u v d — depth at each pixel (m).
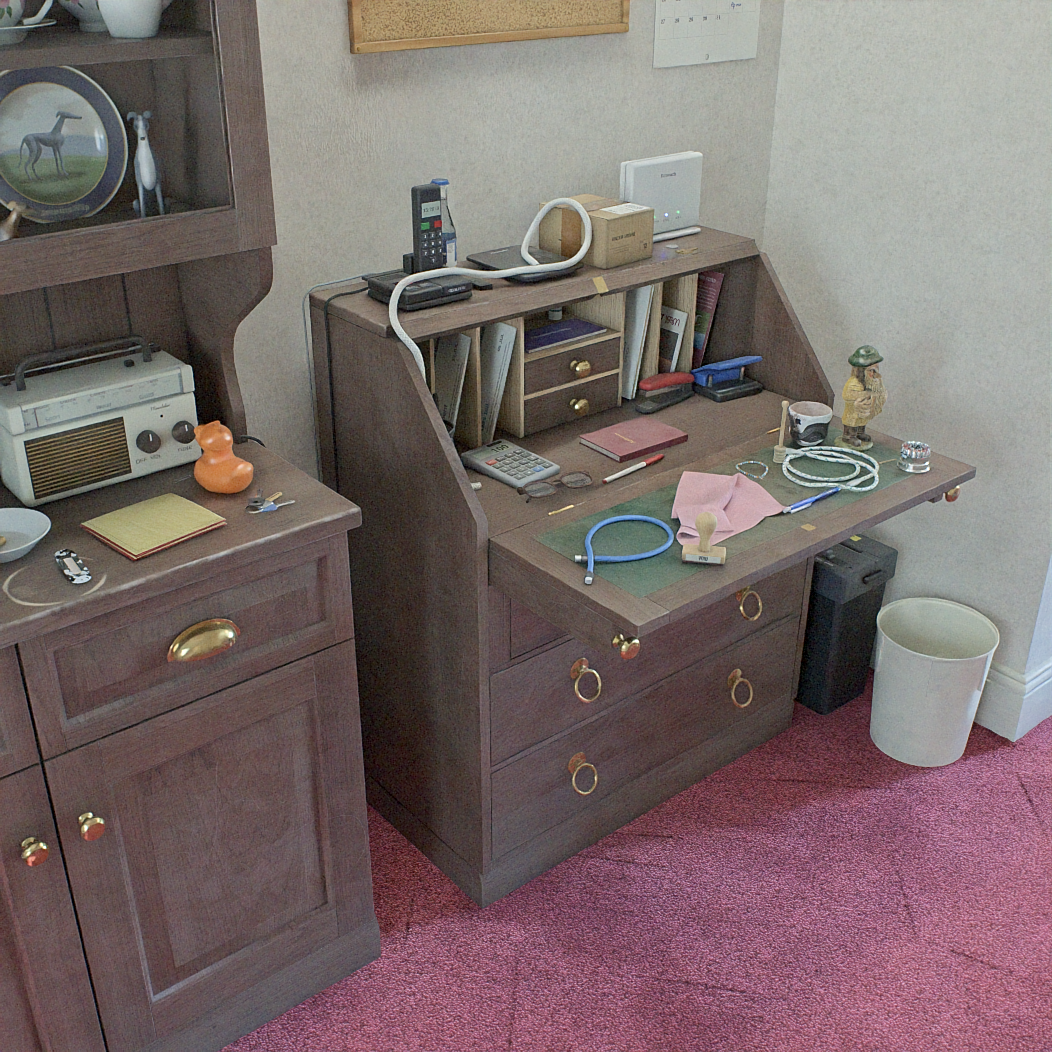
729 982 2.030
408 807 2.289
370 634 2.202
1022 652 2.543
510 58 2.144
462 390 2.117
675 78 2.411
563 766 2.175
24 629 1.412
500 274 2.035
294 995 1.972
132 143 1.727
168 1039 1.831
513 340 2.107
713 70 2.470
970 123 2.294
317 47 1.904
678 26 2.363
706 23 2.407
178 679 1.610
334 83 1.945
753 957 2.078
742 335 2.415
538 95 2.211
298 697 1.747
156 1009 1.785
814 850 2.313
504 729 2.034
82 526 1.599
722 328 2.451
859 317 2.617
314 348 2.054
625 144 2.389
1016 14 2.166
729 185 2.622
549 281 2.079
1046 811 2.413
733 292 2.401
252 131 1.534
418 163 2.099
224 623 1.613
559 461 2.099
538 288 2.041
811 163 2.597
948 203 2.377
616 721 2.230
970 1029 1.945
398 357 1.857
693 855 2.300
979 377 2.435
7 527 1.586
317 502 1.681
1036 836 2.348
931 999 1.998
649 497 1.974
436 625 2.005
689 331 2.387
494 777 2.062
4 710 1.457
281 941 1.903
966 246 2.374
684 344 2.407
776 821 2.386
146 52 1.447
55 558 1.522
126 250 1.485
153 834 1.668
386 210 2.092
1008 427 2.417
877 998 2.000
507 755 2.063
